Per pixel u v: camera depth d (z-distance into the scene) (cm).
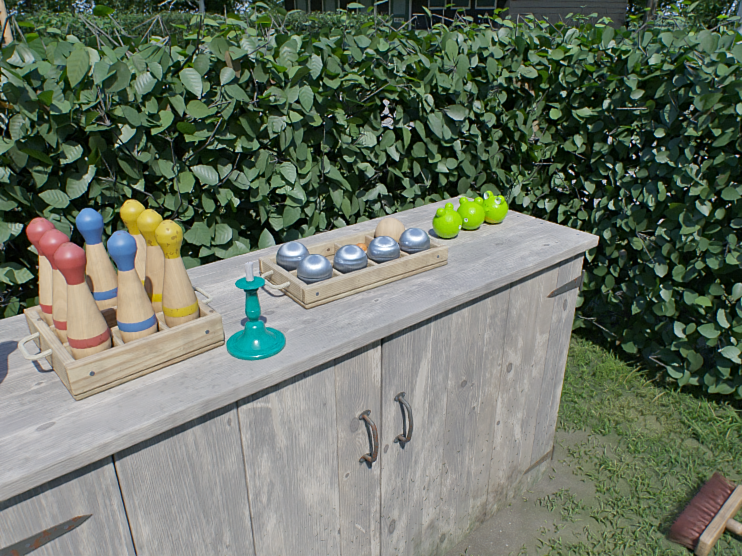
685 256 234.6
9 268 128.6
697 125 197.0
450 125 192.7
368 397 114.2
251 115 148.2
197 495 94.3
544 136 236.8
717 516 168.6
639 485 187.6
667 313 226.3
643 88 218.0
